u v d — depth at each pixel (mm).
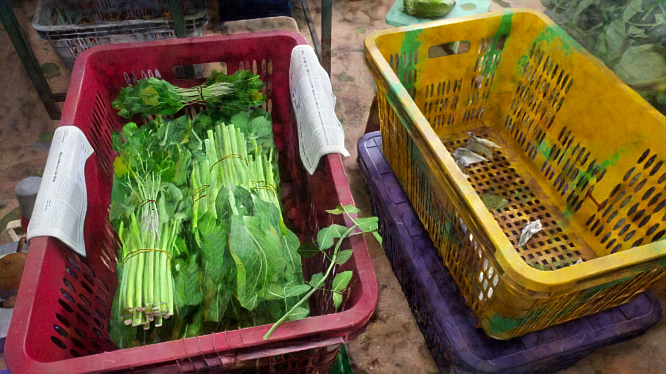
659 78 1184
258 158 1002
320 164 918
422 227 1237
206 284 742
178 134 1052
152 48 1082
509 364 1011
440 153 928
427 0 1427
